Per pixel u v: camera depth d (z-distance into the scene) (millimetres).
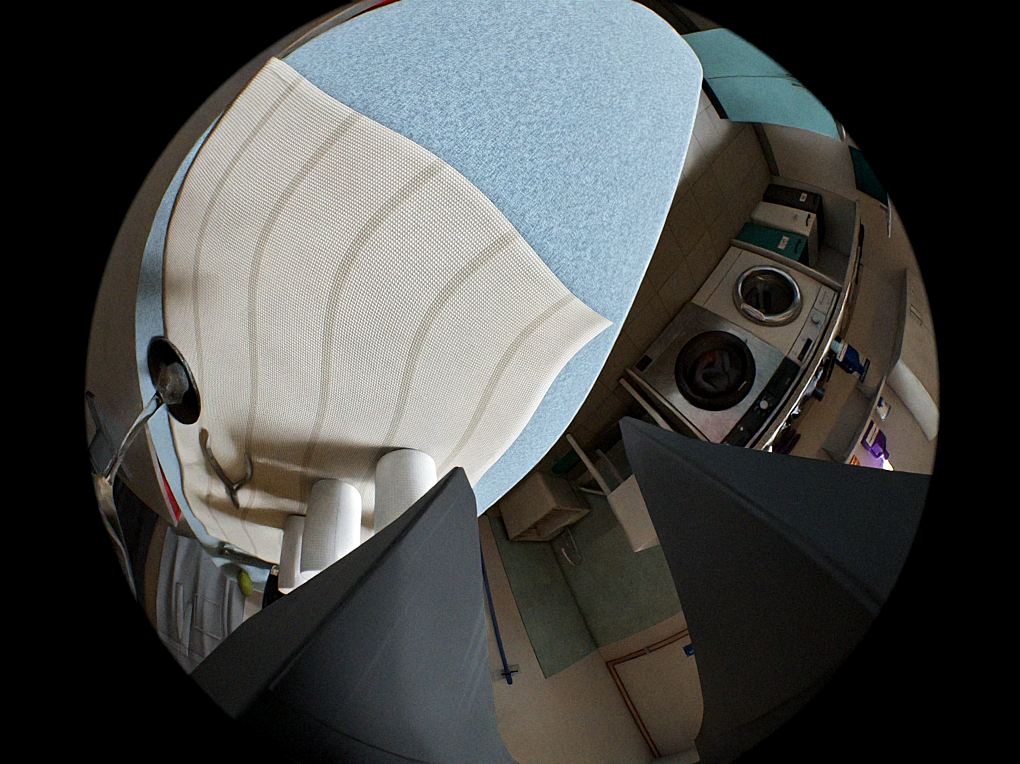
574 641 1194
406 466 151
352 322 107
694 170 775
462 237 101
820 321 589
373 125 54
